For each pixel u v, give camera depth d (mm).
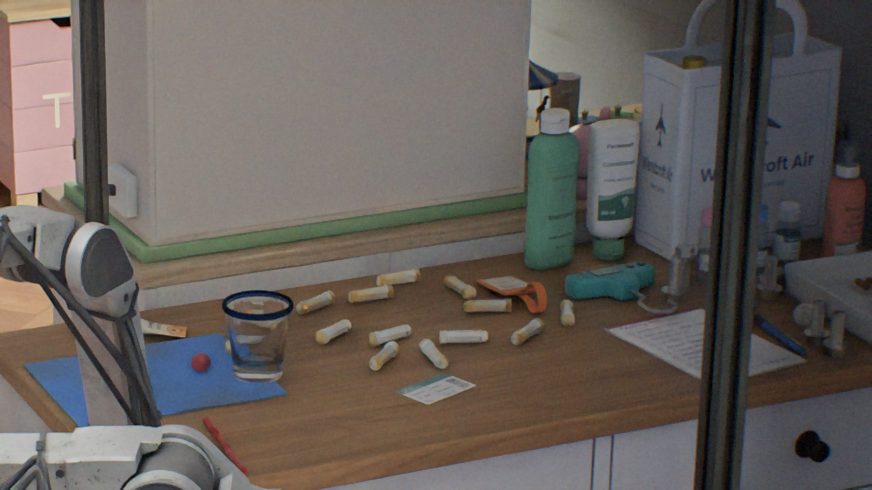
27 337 3164
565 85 3736
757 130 1367
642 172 3430
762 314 3213
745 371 1418
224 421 2909
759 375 3023
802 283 3230
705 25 4030
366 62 3326
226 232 3329
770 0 1342
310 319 3213
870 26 3633
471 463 2912
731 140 1368
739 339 1410
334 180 3366
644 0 4189
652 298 3271
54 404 2961
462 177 3442
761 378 3014
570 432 2912
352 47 3311
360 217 3398
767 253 3429
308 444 2846
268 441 2854
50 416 2957
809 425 3090
